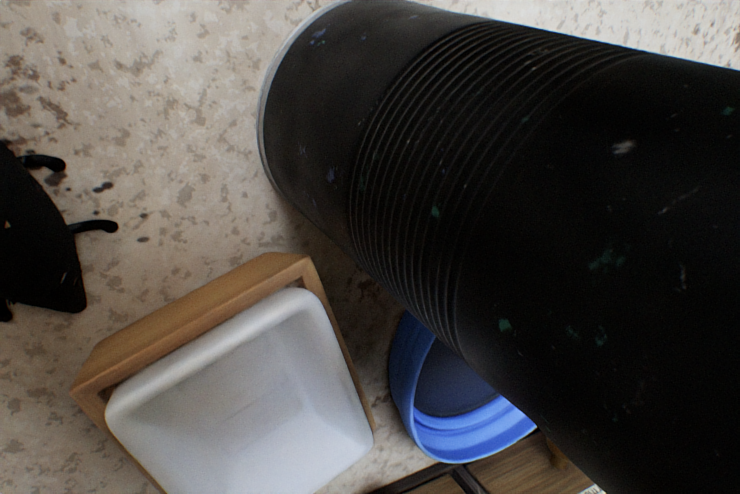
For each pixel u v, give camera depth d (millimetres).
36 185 179
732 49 376
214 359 200
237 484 267
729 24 361
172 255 227
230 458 267
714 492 86
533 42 145
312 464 273
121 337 218
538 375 115
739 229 87
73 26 174
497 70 138
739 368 82
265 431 268
